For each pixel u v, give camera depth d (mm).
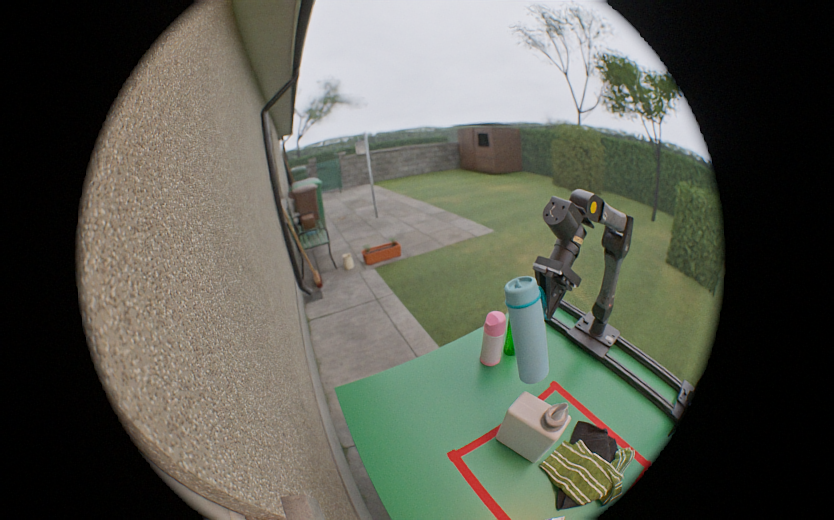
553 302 463
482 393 668
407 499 390
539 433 376
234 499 173
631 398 436
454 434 557
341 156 9150
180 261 350
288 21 955
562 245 449
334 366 1913
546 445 363
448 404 655
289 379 938
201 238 479
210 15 319
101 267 113
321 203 5033
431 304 2546
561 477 324
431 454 510
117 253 153
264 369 677
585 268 2644
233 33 692
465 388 698
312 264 3738
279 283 1584
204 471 155
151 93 190
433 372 780
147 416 115
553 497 288
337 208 6782
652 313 1591
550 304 462
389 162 10021
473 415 603
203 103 495
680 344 1056
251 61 1360
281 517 242
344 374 1830
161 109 249
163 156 292
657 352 1180
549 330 841
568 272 419
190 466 135
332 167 9260
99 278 106
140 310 188
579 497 234
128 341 141
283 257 2217
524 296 425
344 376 1811
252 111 1548
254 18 751
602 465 276
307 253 4158
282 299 1515
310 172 8908
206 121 541
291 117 4760
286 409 704
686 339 1040
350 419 636
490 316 718
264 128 2029
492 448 490
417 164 10529
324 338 2238
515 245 3493
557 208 418
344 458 1131
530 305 423
